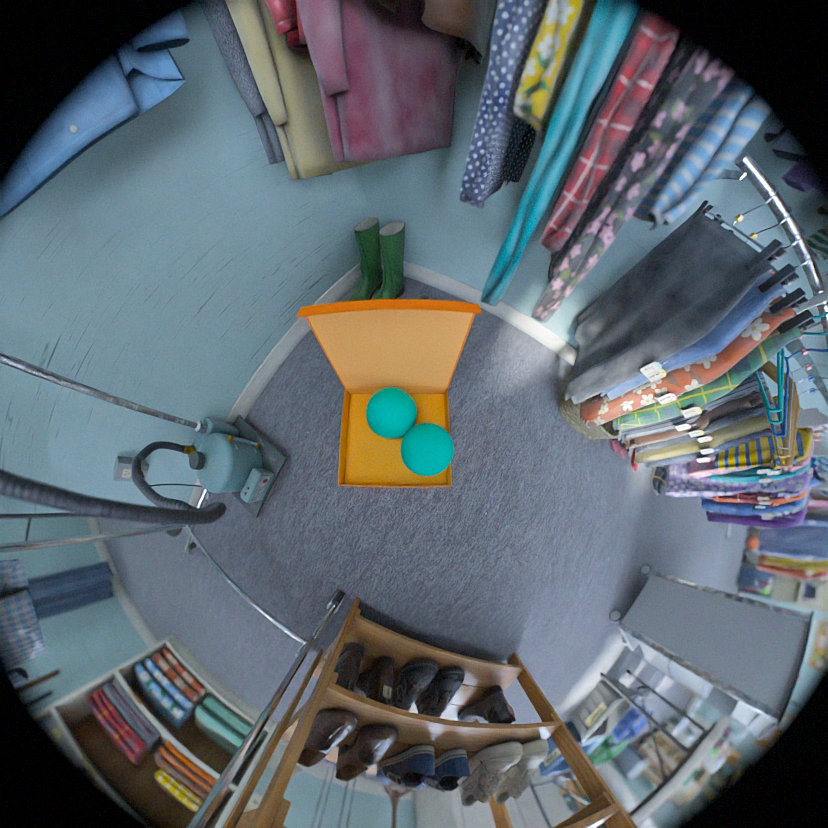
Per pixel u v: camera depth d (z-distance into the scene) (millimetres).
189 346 374
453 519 681
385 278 765
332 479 701
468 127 206
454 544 659
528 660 506
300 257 558
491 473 724
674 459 372
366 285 830
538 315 310
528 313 787
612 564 618
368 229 574
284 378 790
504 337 874
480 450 743
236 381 619
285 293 612
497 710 282
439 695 348
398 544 655
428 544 657
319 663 419
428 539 662
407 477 708
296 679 444
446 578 626
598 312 438
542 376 833
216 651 417
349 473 704
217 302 390
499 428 766
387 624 570
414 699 330
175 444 402
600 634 510
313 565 618
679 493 446
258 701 345
